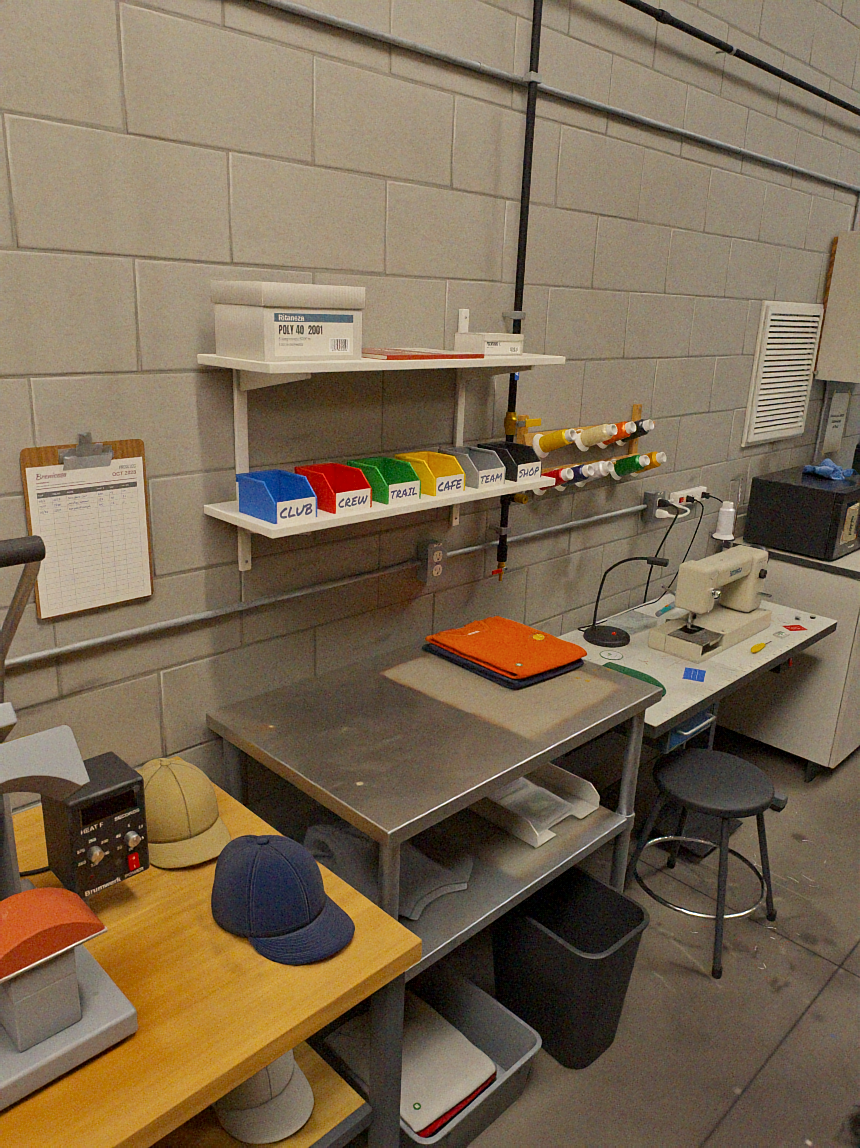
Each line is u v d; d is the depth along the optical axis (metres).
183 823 1.526
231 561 1.859
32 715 1.624
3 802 1.195
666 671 2.565
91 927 1.082
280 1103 1.430
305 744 1.759
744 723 3.579
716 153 2.817
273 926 1.308
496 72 2.031
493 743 1.794
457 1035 2.091
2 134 1.359
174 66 1.521
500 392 2.345
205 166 1.605
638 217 2.600
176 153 1.561
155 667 1.788
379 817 1.521
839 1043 2.206
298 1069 1.505
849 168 3.547
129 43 1.459
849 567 3.173
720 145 2.787
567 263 2.415
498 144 2.119
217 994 1.225
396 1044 1.409
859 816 3.217
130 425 1.623
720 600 2.951
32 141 1.391
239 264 1.704
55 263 1.460
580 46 2.241
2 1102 1.022
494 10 2.008
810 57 3.103
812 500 3.219
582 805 2.203
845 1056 2.167
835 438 4.144
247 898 1.310
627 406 2.804
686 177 2.729
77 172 1.450
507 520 2.403
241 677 1.951
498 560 2.434
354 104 1.801
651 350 2.823
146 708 1.796
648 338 2.793
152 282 1.587
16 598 1.084
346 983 1.255
